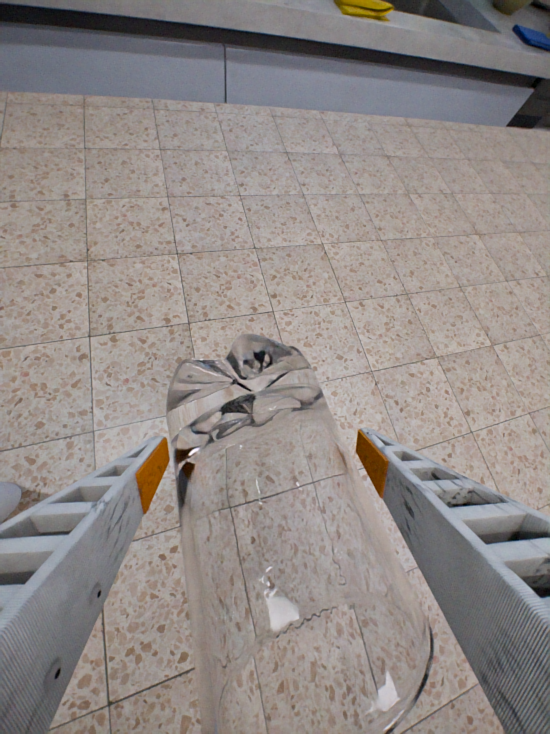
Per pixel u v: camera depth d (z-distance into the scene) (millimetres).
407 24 585
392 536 228
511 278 381
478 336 329
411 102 740
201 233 306
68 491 62
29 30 454
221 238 309
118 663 170
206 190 332
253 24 510
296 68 606
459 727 190
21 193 282
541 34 729
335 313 301
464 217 413
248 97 633
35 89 522
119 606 180
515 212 446
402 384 284
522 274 389
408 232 374
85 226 282
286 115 422
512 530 56
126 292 263
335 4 549
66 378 225
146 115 362
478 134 523
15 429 205
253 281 296
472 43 630
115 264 272
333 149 412
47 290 249
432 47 618
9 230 264
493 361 319
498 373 314
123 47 504
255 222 328
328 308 302
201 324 266
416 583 219
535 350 339
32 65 492
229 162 358
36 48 474
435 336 316
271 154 380
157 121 361
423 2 865
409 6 866
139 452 83
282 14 508
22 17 463
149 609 183
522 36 708
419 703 191
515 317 354
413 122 490
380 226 368
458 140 498
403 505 70
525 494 265
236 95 623
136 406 228
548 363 335
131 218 296
